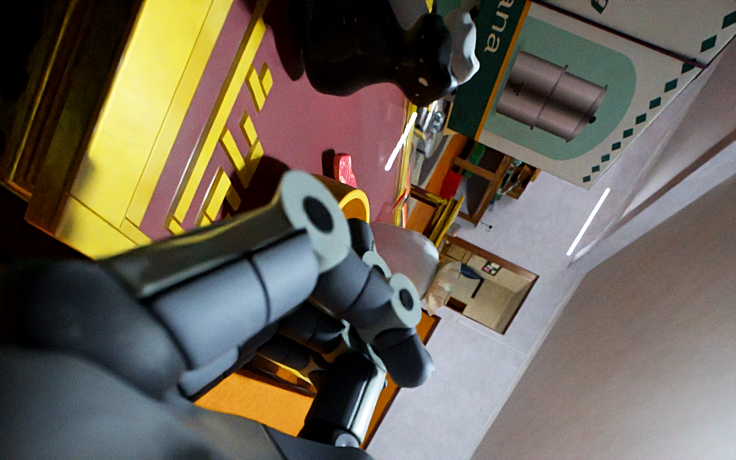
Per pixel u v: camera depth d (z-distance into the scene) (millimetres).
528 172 3522
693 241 2228
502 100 387
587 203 3726
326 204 65
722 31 262
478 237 3919
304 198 60
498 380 4010
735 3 247
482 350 4010
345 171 259
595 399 2315
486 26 333
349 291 75
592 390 2405
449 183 3280
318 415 98
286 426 1095
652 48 288
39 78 124
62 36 123
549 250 3819
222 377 105
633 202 3519
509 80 365
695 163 2354
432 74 146
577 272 3783
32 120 127
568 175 429
